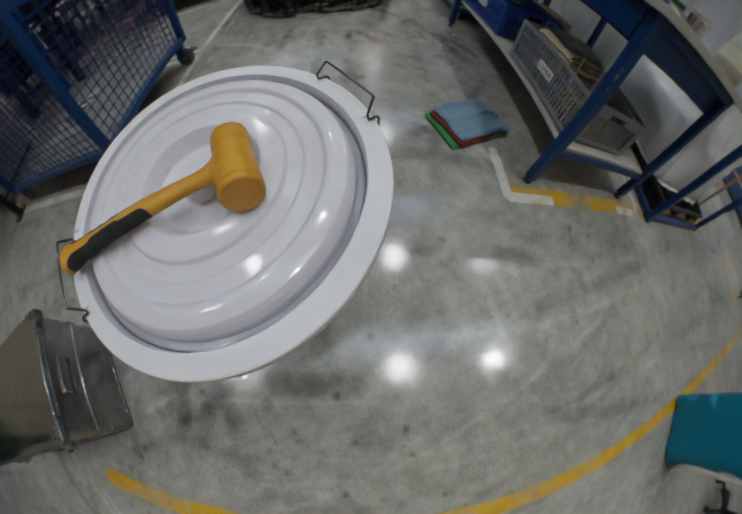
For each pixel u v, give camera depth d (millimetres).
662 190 917
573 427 668
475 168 987
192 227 304
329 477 642
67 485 471
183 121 344
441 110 1040
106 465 569
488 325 795
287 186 303
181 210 312
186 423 672
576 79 608
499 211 928
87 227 293
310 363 753
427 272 847
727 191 1413
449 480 636
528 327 792
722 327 727
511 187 966
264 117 340
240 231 277
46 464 477
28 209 924
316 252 273
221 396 709
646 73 691
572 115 688
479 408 711
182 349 264
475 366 754
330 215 283
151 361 233
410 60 1224
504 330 789
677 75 274
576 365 744
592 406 688
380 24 1376
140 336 265
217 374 233
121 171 311
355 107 349
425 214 913
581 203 964
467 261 862
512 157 1019
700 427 372
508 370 747
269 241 278
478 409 710
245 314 252
